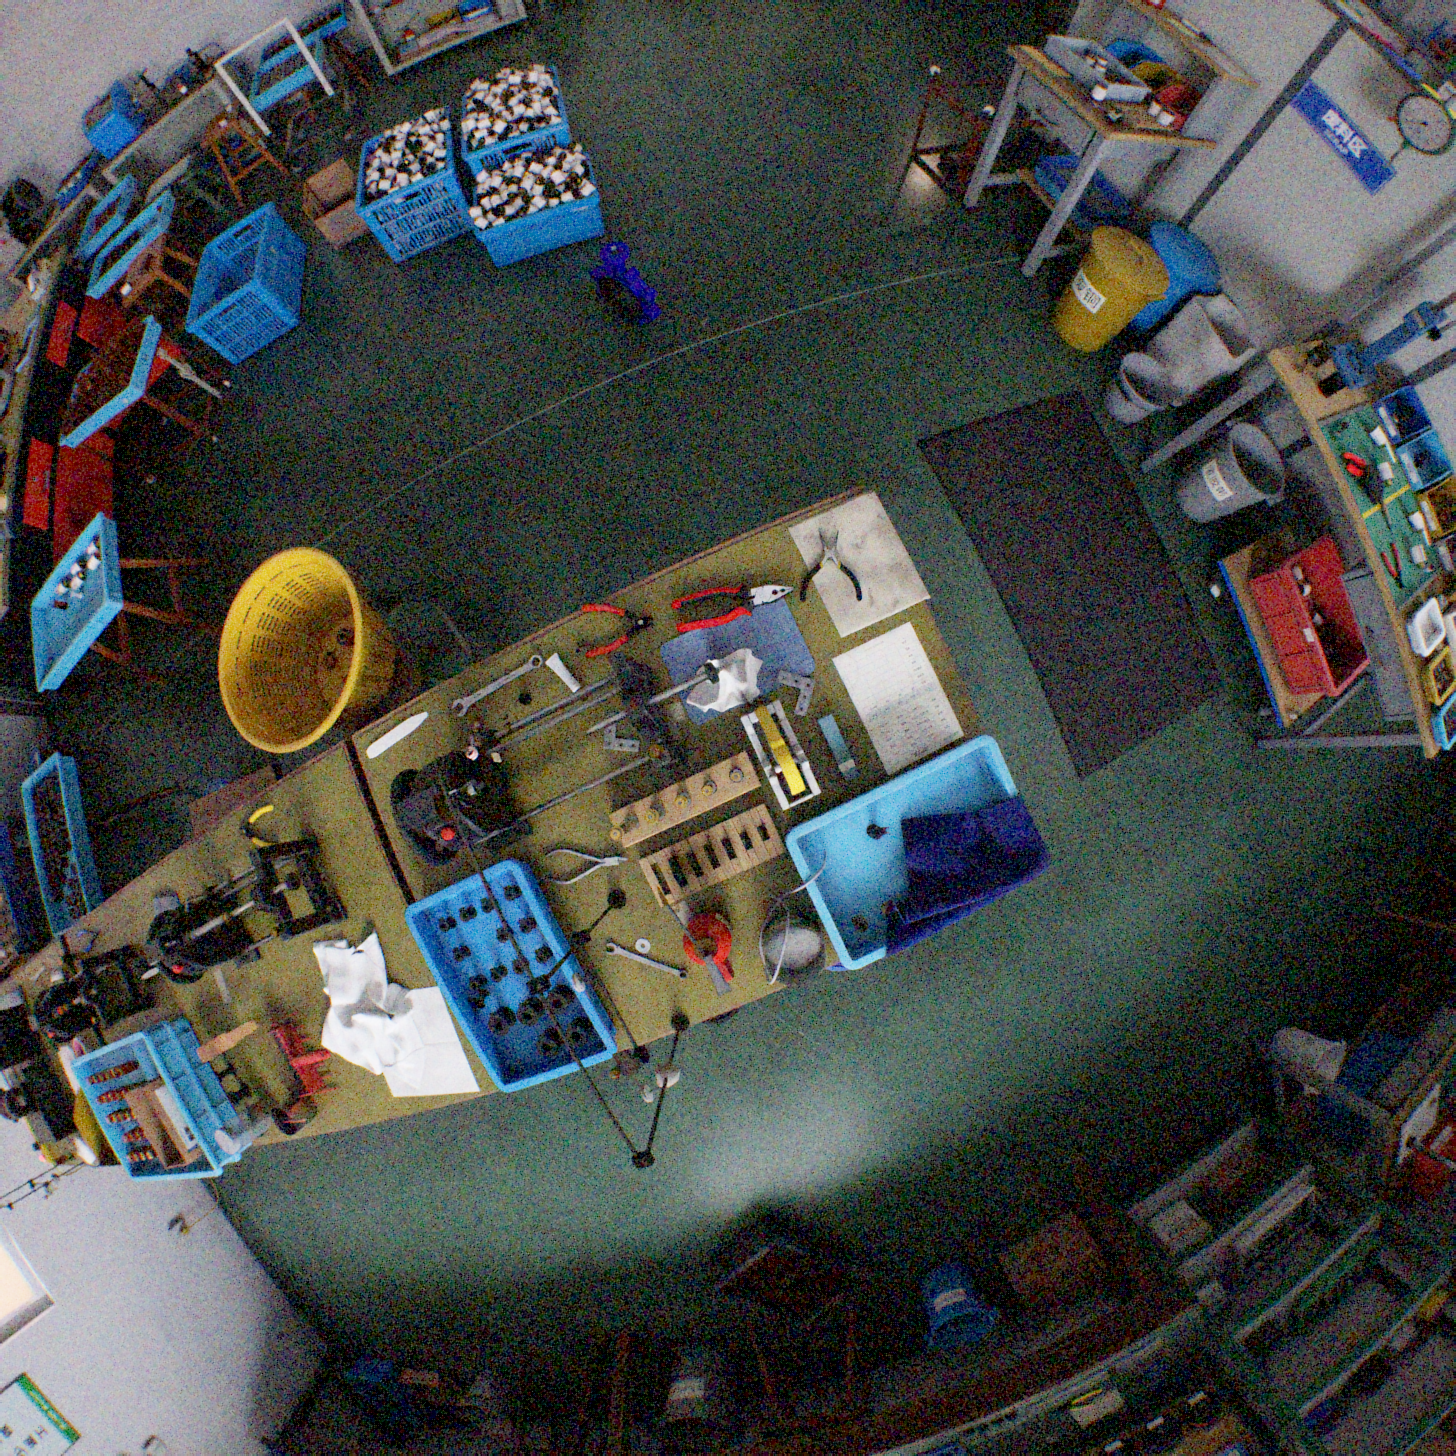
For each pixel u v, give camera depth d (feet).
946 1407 3.060
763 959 2.902
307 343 5.774
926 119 5.978
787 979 2.950
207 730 5.537
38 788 3.633
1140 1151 5.336
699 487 5.662
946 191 5.890
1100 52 3.160
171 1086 2.548
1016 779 5.543
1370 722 5.586
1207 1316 2.946
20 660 4.065
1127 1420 2.683
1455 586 2.984
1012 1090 5.392
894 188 5.883
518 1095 5.377
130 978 2.937
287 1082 3.038
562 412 5.702
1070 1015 5.431
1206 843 5.515
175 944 2.425
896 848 3.096
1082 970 5.454
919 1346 5.189
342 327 5.781
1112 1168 5.327
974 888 2.902
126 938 3.068
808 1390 5.088
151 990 3.051
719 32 6.104
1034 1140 5.358
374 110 6.055
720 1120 5.378
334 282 5.824
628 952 3.090
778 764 3.049
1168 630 5.603
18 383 3.208
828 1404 4.745
